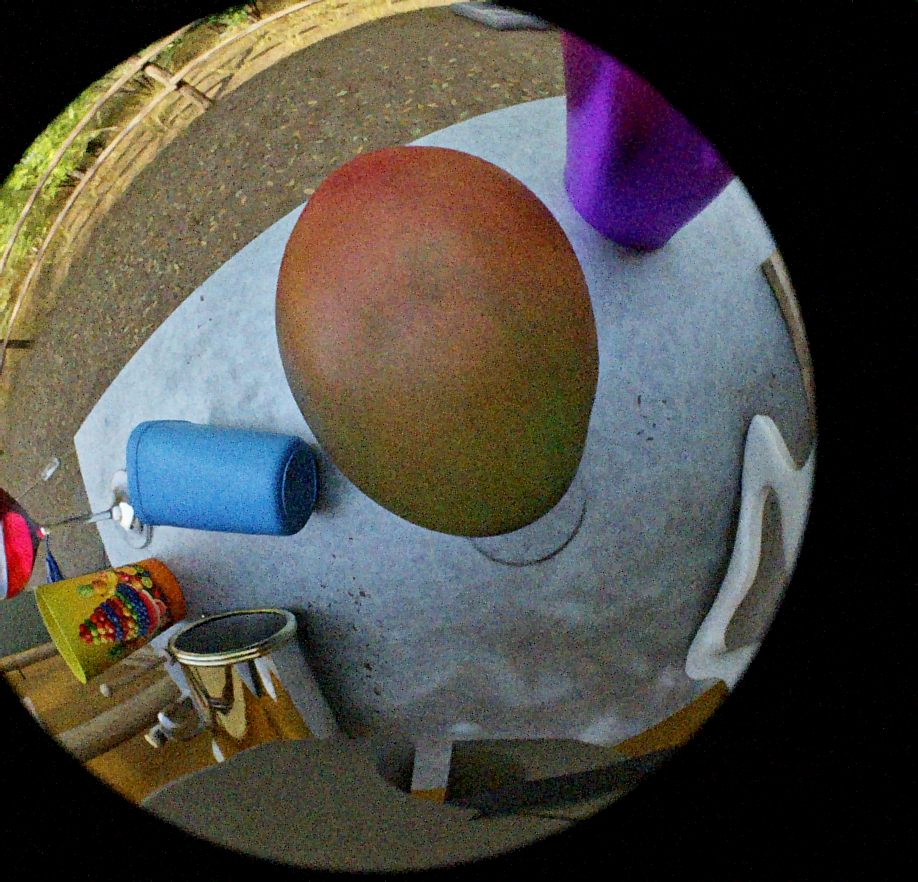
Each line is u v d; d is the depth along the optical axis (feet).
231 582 0.729
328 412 0.308
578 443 0.283
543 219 0.249
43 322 6.364
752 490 0.309
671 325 0.414
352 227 0.258
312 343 0.289
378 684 0.620
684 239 0.377
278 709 0.450
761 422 0.296
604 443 0.473
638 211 0.312
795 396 0.271
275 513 0.489
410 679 0.596
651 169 0.211
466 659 0.557
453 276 0.234
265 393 0.666
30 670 4.214
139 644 0.617
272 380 0.659
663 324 0.420
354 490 0.614
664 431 0.432
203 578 0.762
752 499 0.308
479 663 0.549
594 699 0.462
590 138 0.256
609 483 0.471
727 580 0.326
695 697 0.340
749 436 0.332
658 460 0.438
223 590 0.741
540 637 0.511
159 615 0.698
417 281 0.240
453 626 0.564
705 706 0.558
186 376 0.741
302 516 0.563
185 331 0.740
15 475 8.074
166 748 1.969
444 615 0.569
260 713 0.432
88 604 0.522
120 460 0.863
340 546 0.628
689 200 0.215
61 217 4.003
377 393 0.269
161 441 0.532
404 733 0.607
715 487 0.390
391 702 0.613
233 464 0.497
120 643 0.548
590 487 0.483
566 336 0.247
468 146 0.506
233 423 0.696
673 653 0.401
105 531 0.939
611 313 0.455
